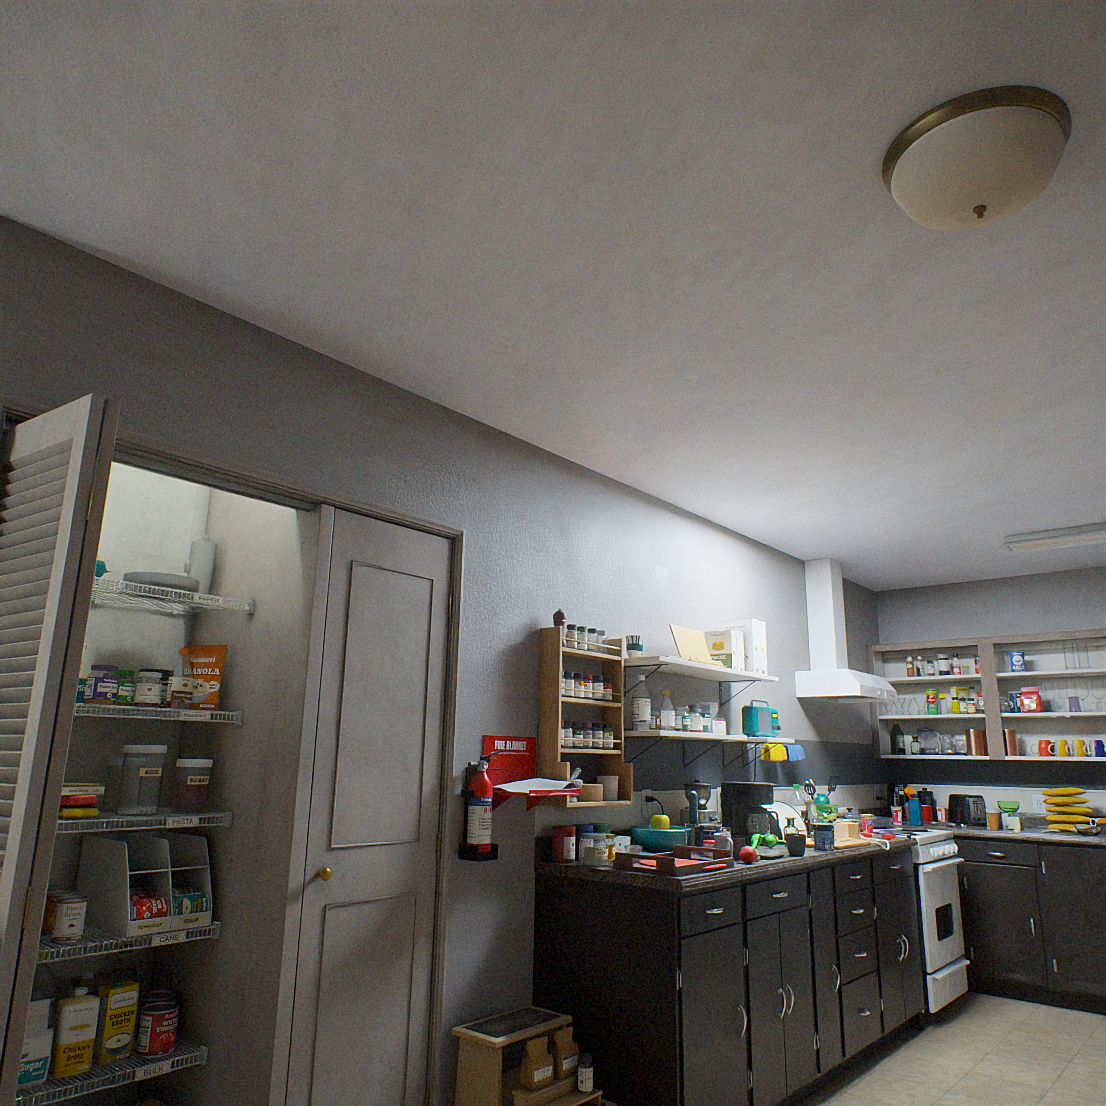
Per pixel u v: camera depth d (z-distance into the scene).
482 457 3.210
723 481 3.872
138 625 2.886
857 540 4.856
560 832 3.091
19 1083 2.152
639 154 1.789
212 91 1.639
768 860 3.267
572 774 3.230
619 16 1.458
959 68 1.554
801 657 5.131
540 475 3.462
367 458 2.783
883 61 1.541
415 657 2.821
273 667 2.644
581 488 3.664
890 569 5.565
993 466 3.617
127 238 2.114
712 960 2.818
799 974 3.265
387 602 2.764
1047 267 2.168
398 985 2.584
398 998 2.577
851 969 3.627
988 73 1.564
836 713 5.413
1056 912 4.672
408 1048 2.575
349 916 2.488
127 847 2.700
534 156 1.801
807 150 1.769
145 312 2.273
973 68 1.553
